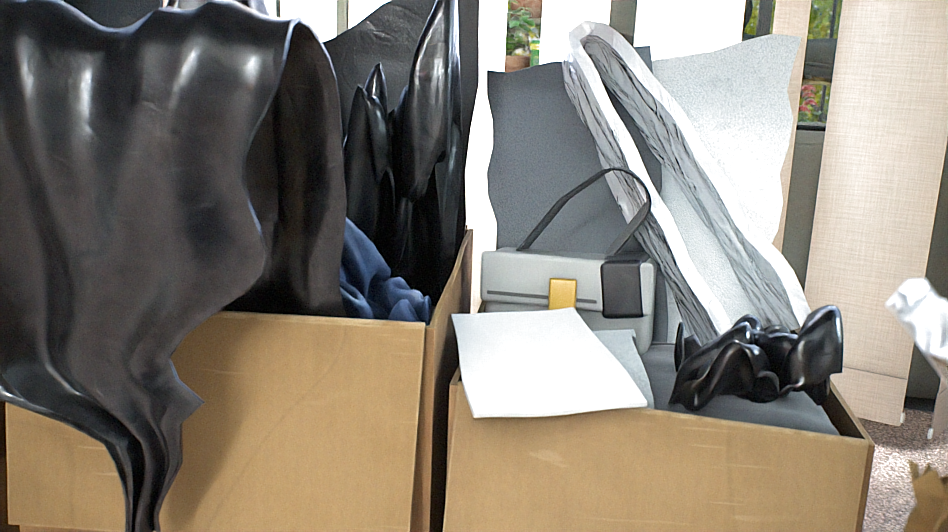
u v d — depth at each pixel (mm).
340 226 553
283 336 569
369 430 571
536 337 631
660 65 834
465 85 823
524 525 572
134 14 892
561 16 1101
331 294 570
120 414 516
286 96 536
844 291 1074
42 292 515
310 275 565
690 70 831
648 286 692
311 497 578
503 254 723
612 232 816
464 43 814
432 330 566
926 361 1209
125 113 453
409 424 568
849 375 1087
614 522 569
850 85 1026
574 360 602
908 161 1012
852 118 1032
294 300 577
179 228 468
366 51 822
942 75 978
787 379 583
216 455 582
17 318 513
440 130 689
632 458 567
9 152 471
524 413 546
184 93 447
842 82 1029
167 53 447
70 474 588
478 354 607
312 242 558
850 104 1030
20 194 485
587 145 821
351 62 825
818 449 558
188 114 451
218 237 479
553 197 823
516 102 832
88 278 482
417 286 773
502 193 827
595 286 703
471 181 1165
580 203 820
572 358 604
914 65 991
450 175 734
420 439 585
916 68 990
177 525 585
